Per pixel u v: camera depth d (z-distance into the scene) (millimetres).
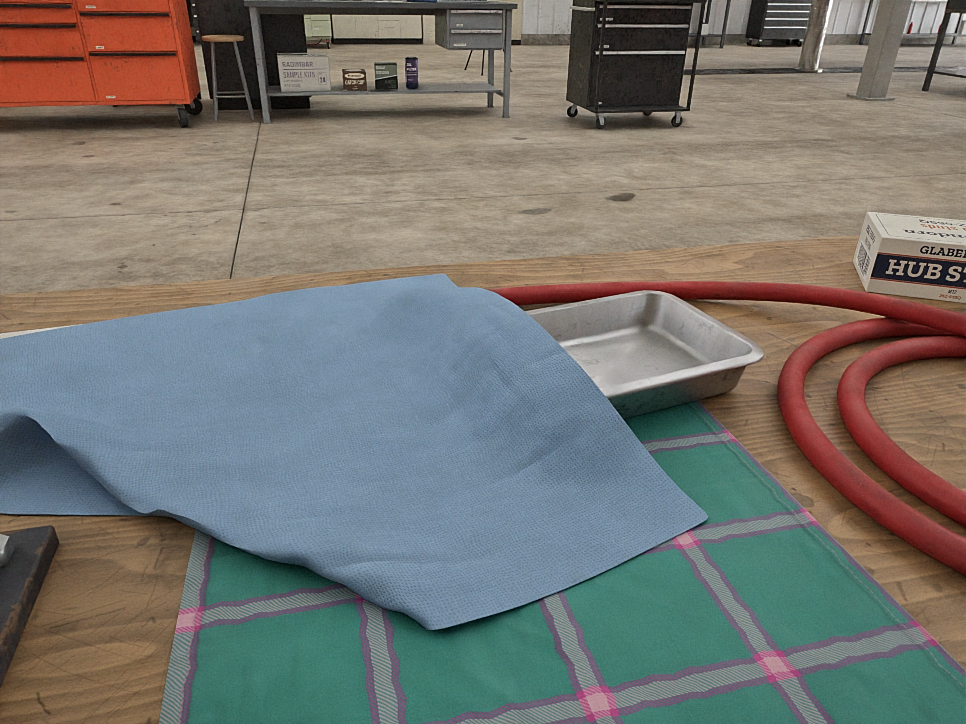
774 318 568
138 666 273
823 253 707
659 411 440
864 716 259
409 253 3209
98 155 4812
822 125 6302
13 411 367
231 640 284
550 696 264
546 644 284
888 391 468
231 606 299
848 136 5863
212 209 3757
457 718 255
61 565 319
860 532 347
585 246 3333
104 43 5288
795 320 565
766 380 479
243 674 270
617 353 499
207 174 4409
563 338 508
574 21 6065
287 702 259
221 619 293
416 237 3408
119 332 523
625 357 494
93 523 344
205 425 411
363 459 383
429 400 441
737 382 456
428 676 270
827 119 6587
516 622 294
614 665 276
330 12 6210
